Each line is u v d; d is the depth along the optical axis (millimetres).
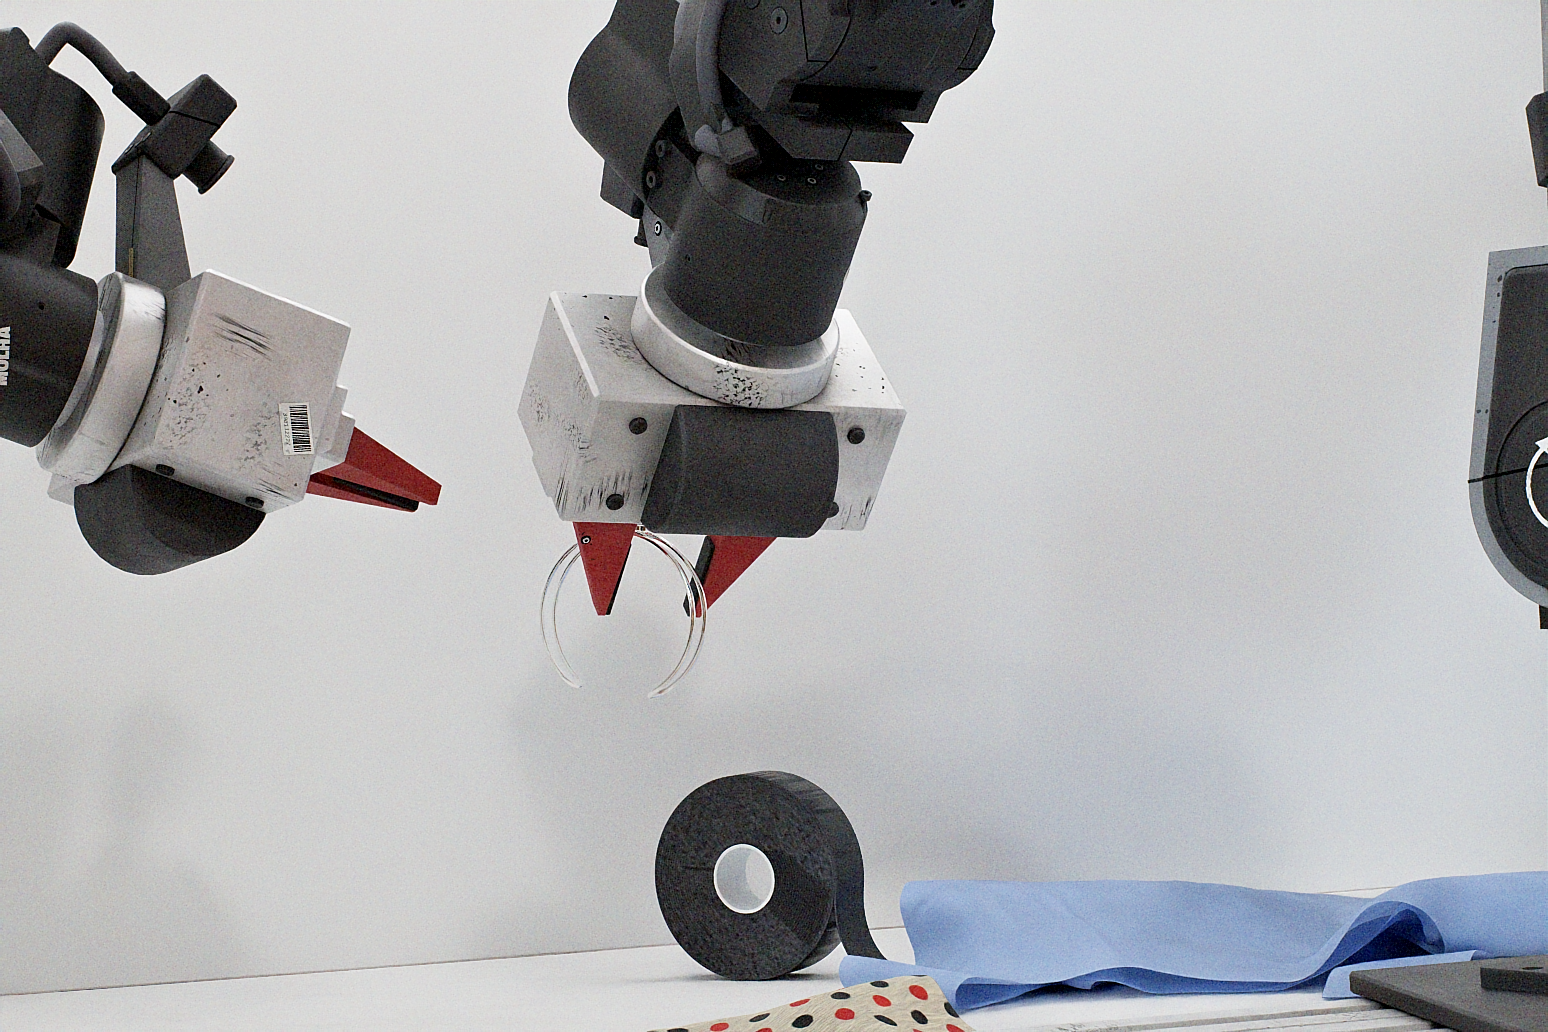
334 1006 1290
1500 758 1501
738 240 1018
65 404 1012
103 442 1016
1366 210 1502
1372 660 1494
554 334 1068
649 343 1050
